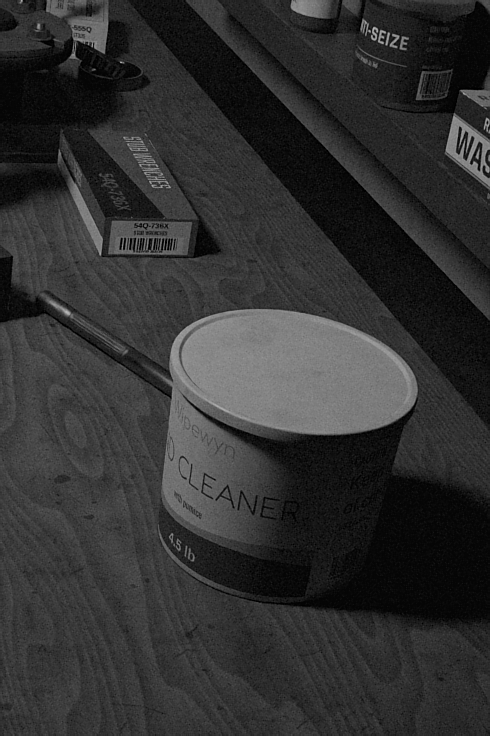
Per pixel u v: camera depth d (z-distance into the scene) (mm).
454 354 3221
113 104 1724
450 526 1051
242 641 905
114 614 909
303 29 1258
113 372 1172
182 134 1671
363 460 902
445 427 1174
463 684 900
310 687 877
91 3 1900
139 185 1414
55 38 1555
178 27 5098
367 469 909
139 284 1317
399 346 1287
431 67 1092
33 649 869
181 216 1364
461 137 971
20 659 860
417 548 1021
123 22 2022
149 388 1158
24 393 1123
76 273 1318
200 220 1464
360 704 870
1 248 1200
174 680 864
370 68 1102
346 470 898
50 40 1553
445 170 955
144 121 1690
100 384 1152
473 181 961
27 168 1514
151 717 834
